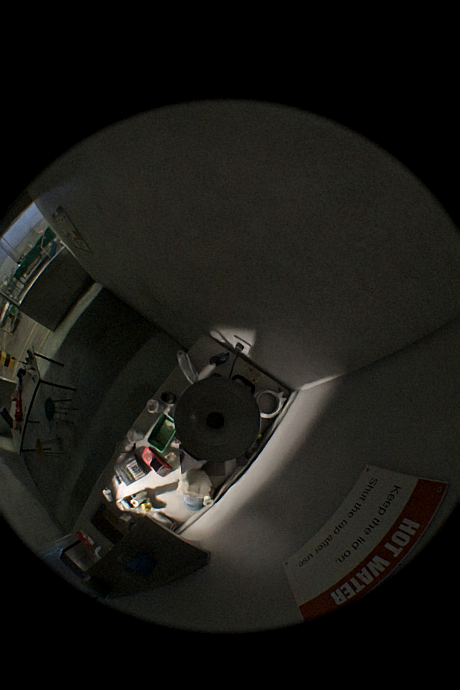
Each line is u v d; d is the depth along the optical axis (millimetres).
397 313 160
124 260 685
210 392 427
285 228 189
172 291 702
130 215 317
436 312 89
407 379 152
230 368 864
